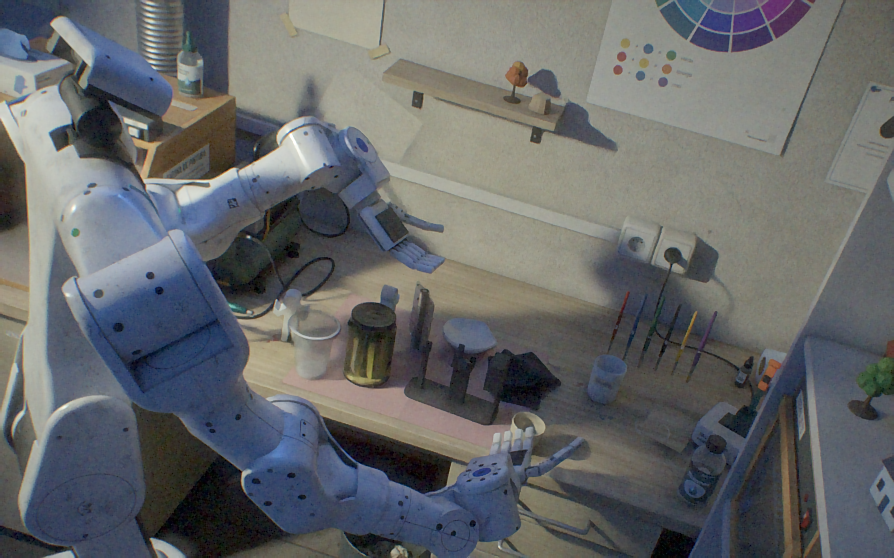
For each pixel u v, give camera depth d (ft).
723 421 5.777
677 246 6.416
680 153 6.198
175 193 4.929
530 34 6.010
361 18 6.220
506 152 6.505
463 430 5.451
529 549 5.717
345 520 3.847
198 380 3.185
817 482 3.381
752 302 6.682
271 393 5.451
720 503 4.880
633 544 5.468
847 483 3.347
